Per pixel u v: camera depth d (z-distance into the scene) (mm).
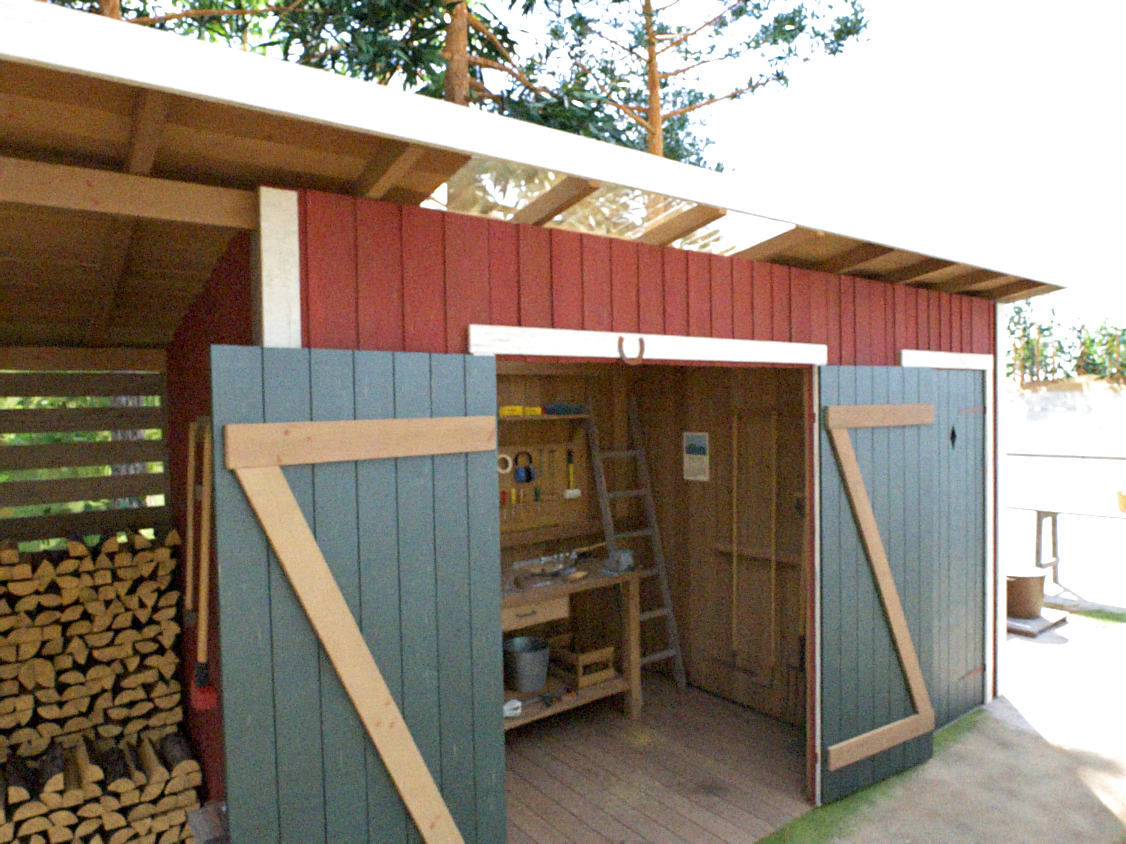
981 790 3319
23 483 2943
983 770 3499
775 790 3375
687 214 2516
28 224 2017
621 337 2476
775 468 3997
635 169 2087
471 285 2161
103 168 1776
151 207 1701
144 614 2893
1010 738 3820
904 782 3415
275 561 1707
